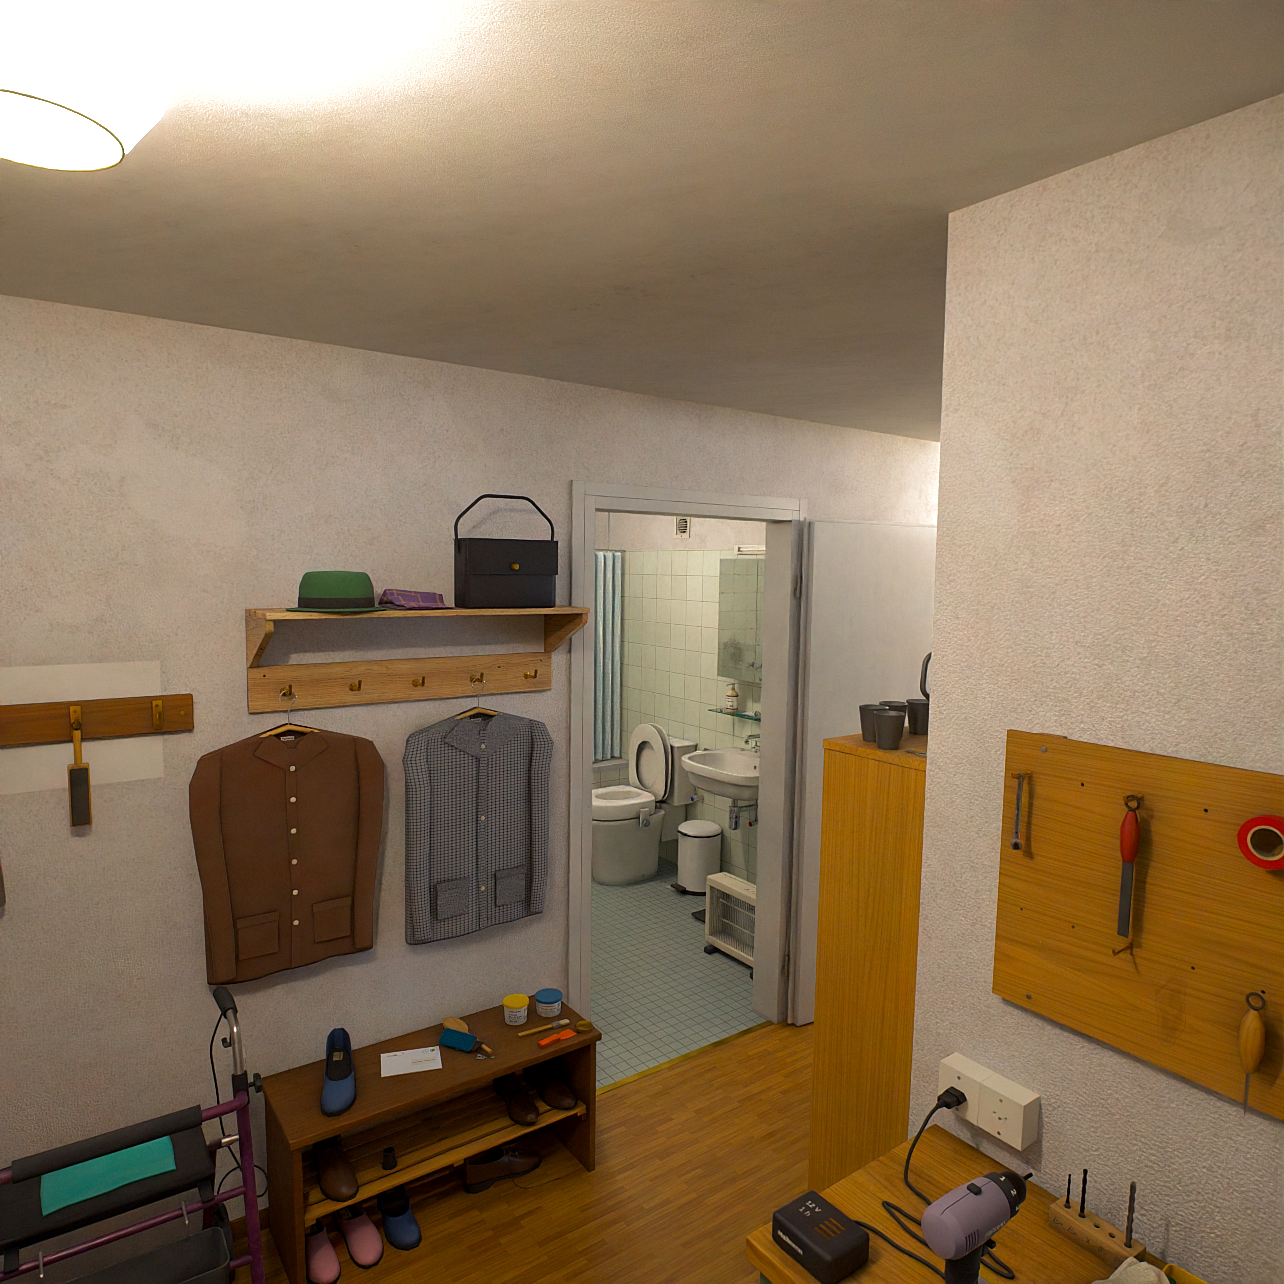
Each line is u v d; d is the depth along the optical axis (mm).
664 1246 2310
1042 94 1028
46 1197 1664
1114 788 1177
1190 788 1098
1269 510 1039
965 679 1392
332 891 2324
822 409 3093
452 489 2505
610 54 966
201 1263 1667
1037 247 1264
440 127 1134
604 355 2357
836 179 1270
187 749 2146
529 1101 2545
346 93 1052
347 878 2342
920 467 3758
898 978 1595
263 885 2213
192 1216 2232
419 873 2443
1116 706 1198
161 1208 2186
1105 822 1189
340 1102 2158
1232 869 1061
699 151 1192
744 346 2239
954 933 1425
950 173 1242
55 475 1941
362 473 2349
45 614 1950
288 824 2231
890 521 3667
